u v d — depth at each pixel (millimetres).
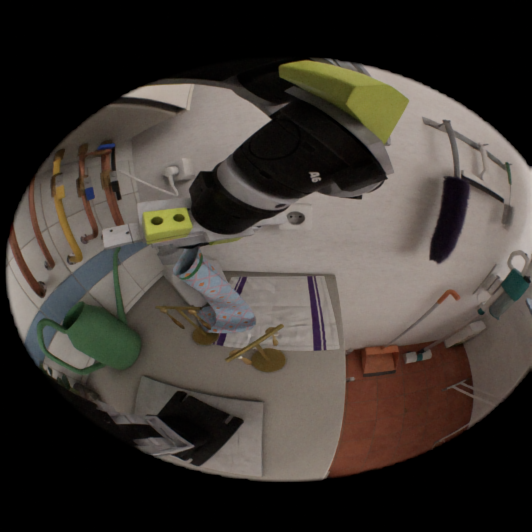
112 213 211
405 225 346
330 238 409
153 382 171
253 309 376
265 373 231
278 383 212
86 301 209
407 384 635
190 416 116
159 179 310
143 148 220
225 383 207
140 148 217
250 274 506
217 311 328
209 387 194
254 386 205
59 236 122
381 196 306
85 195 122
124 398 105
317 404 167
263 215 98
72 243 128
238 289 443
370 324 707
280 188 72
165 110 75
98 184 181
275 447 76
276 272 518
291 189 73
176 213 85
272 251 461
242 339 300
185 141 229
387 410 479
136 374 180
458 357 667
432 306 529
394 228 359
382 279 489
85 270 215
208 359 252
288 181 66
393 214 332
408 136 167
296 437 100
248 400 177
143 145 211
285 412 155
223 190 77
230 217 100
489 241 291
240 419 130
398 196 296
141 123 84
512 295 217
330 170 58
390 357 884
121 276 337
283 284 456
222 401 165
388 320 672
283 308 377
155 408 112
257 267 511
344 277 501
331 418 136
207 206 95
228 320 335
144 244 420
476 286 447
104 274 277
